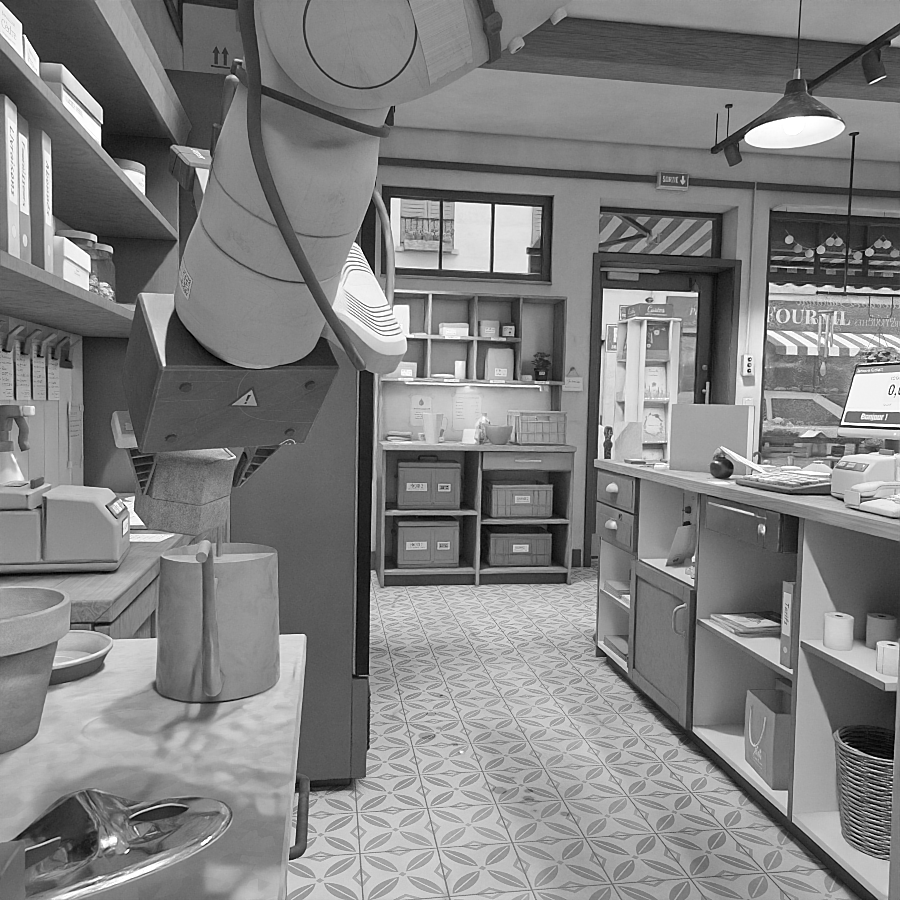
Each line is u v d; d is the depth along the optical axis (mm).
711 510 2462
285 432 455
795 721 2045
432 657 3556
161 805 547
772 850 2068
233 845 518
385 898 1831
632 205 5681
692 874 1953
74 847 492
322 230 336
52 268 1211
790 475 2343
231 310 361
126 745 663
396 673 3337
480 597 4678
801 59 3921
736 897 1867
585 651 3690
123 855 489
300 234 335
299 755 2291
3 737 642
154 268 2063
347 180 327
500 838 2090
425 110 4943
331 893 1846
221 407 416
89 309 1412
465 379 5122
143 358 400
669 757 2595
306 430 463
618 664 3405
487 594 4755
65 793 583
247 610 768
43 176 1167
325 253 349
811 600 2032
